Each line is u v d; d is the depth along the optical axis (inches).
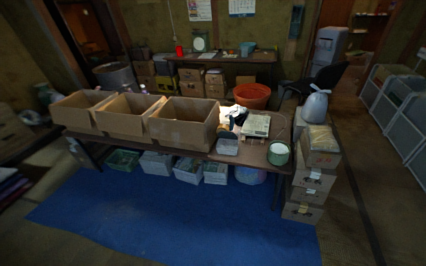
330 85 78.17
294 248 48.54
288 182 54.48
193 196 62.90
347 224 52.80
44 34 87.86
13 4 82.00
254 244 49.86
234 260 47.15
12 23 88.89
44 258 50.09
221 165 64.34
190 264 46.98
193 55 106.19
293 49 104.99
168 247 50.44
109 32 117.36
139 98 58.60
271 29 102.42
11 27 90.63
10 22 88.84
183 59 102.61
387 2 137.06
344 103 107.20
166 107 52.87
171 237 52.52
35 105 104.09
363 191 60.93
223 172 61.76
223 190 64.12
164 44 125.04
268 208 57.91
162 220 56.71
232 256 47.90
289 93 111.33
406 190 60.35
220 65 123.22
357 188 61.94
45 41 90.40
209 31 111.92
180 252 49.28
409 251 46.68
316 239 49.98
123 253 49.99
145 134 50.97
